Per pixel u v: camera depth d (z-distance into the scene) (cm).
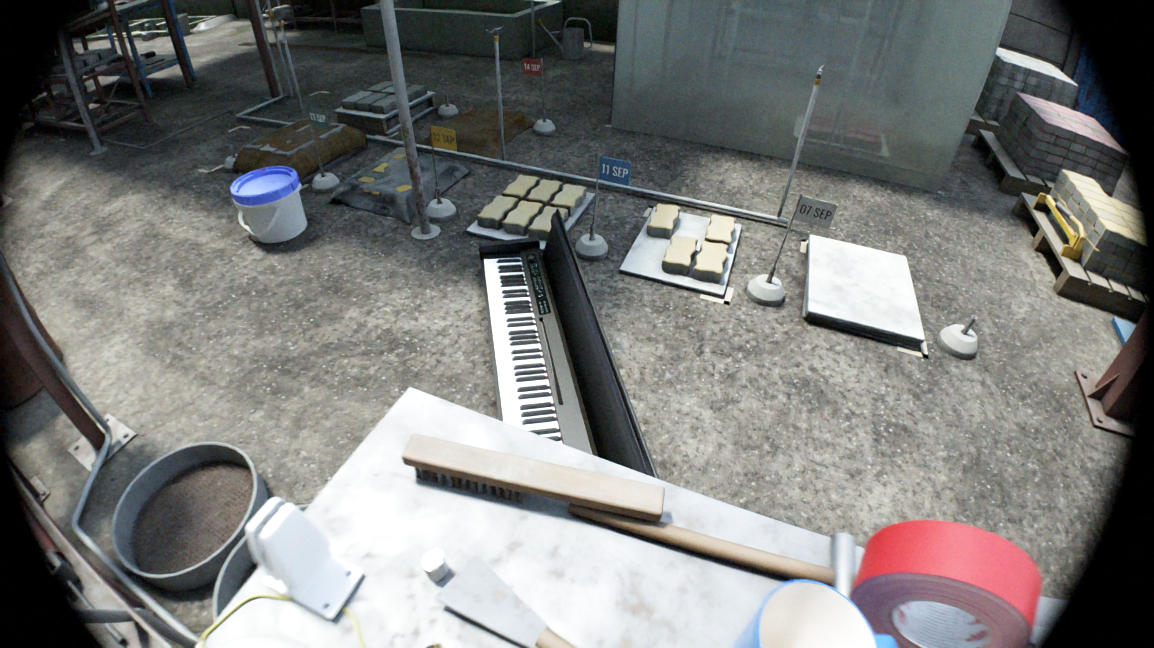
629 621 43.0
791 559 45.3
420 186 222.9
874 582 36.7
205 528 124.6
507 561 47.0
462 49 495.6
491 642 41.4
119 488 132.2
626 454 125.4
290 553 39.1
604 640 41.7
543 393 153.6
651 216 239.0
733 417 159.0
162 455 142.1
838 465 145.3
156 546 120.3
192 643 86.1
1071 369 174.5
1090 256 203.1
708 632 42.2
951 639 36.5
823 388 168.5
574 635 42.0
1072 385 168.0
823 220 178.8
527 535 49.0
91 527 121.5
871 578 36.7
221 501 130.9
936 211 268.3
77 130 369.8
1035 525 126.7
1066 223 220.7
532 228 229.5
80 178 294.2
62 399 126.7
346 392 164.2
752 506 135.7
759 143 314.5
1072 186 228.6
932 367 176.1
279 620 41.7
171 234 238.3
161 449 143.7
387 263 220.1
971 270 224.7
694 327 191.3
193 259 221.5
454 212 249.7
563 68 461.1
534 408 150.3
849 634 34.1
